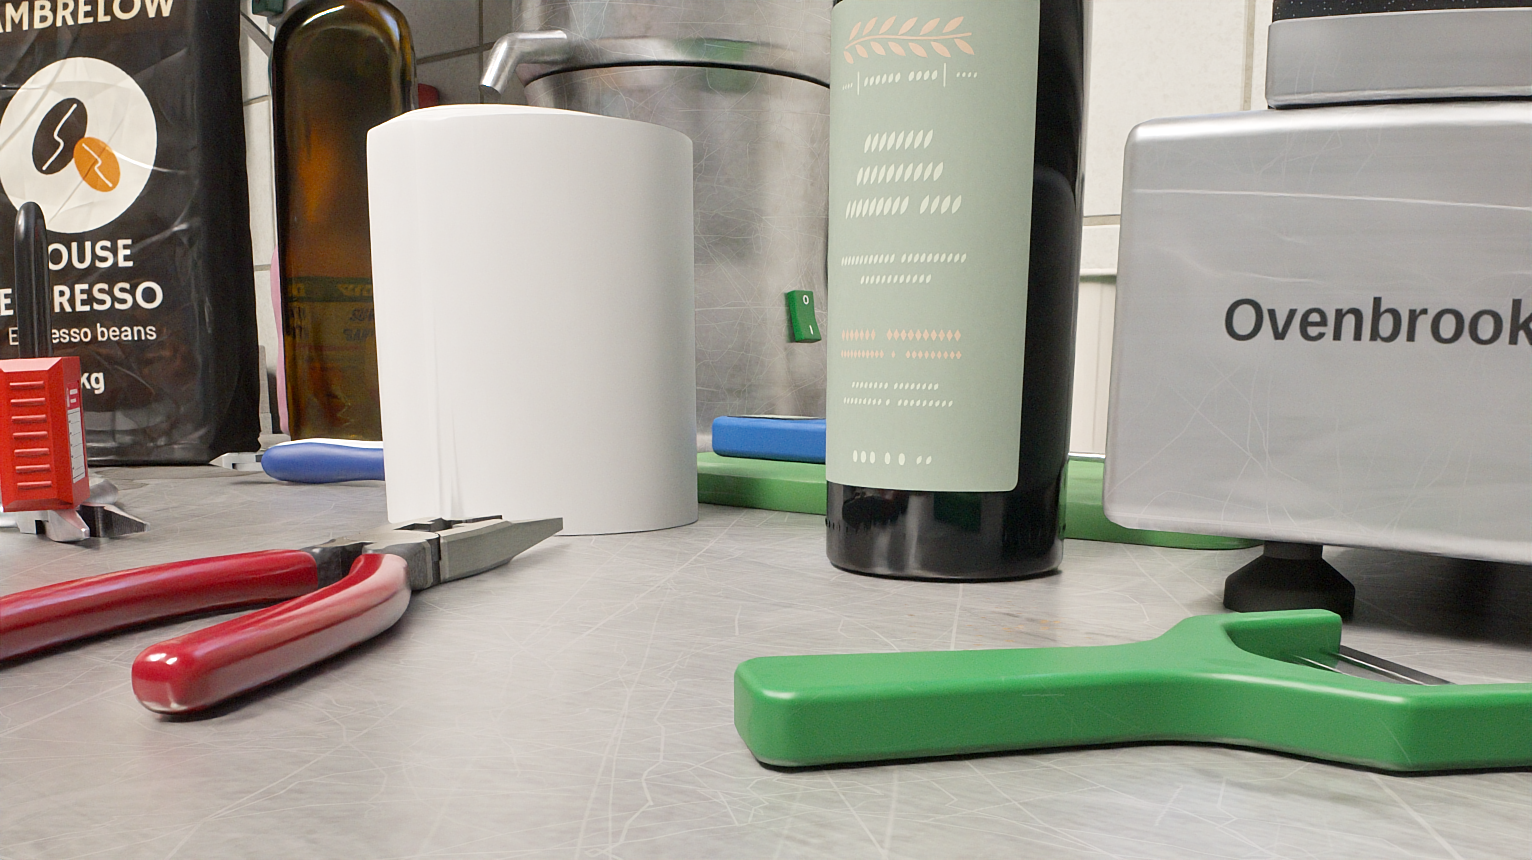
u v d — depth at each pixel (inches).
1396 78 9.61
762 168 26.70
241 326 26.00
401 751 7.28
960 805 6.52
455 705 8.24
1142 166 10.86
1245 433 10.76
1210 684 7.46
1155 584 13.24
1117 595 12.58
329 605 9.22
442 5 40.60
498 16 39.29
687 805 6.46
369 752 7.25
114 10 22.84
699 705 8.33
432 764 7.05
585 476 16.04
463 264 15.30
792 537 16.40
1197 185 10.62
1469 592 13.06
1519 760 7.17
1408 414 10.00
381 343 16.38
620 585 12.70
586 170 15.26
